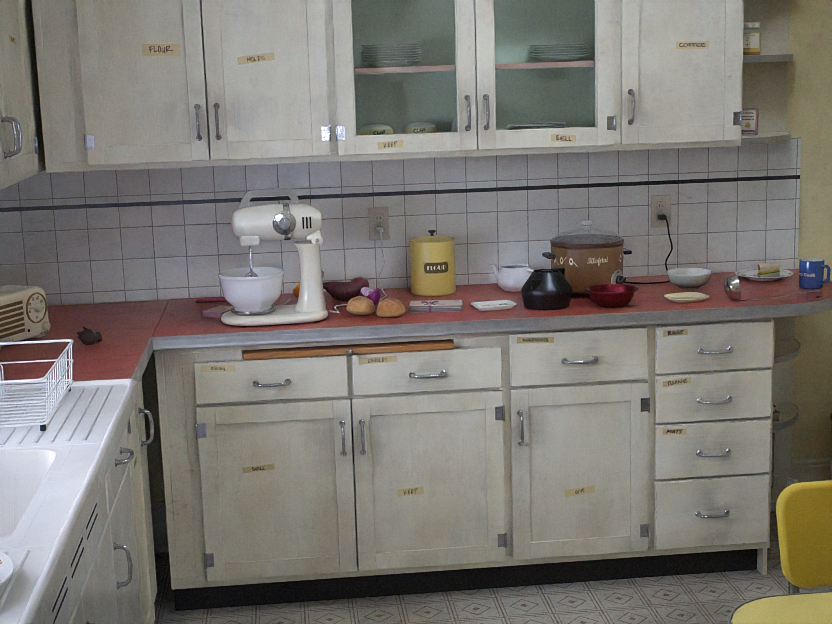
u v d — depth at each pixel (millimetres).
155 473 4486
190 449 3862
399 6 4265
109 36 3894
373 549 3962
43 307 3754
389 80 4307
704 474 4029
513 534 4001
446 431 3923
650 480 4036
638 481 4011
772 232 4547
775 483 4616
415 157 4072
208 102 3954
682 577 4157
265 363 3816
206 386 3811
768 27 4405
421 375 3839
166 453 3857
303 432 3876
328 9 3958
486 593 4080
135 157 3962
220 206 4327
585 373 3926
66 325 3964
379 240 4405
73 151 3960
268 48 3950
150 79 3931
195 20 3904
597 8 4024
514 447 3947
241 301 3839
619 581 4141
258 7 3924
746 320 3969
